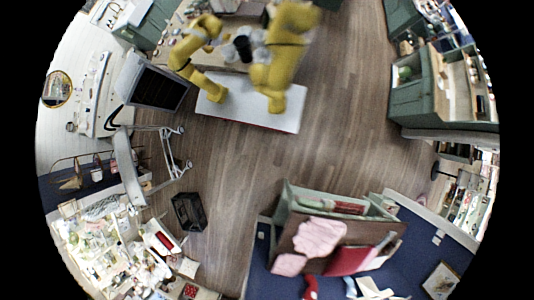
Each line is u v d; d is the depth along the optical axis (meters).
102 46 0.669
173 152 1.730
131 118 1.566
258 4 0.663
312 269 0.895
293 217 0.827
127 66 0.759
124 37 0.930
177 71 0.446
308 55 1.490
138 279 0.868
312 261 0.880
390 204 1.271
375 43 1.377
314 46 1.466
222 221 1.830
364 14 1.296
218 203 1.791
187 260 1.928
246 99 0.918
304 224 0.822
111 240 1.138
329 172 1.668
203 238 1.906
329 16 1.369
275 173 1.698
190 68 0.469
